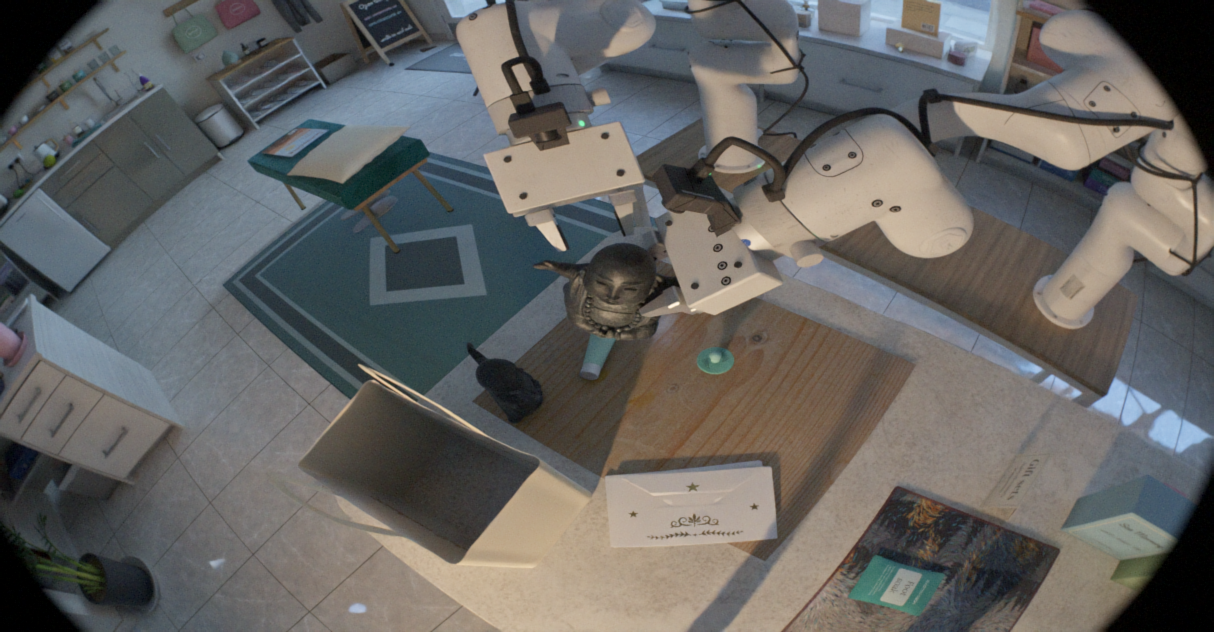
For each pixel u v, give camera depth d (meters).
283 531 1.411
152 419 1.580
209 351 1.938
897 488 0.567
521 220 2.016
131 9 1.965
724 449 0.645
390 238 1.975
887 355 0.676
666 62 2.368
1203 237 0.332
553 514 0.551
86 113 2.265
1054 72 1.250
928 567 0.495
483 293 1.830
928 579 0.481
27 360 1.075
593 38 0.370
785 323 0.735
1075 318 0.654
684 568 0.564
